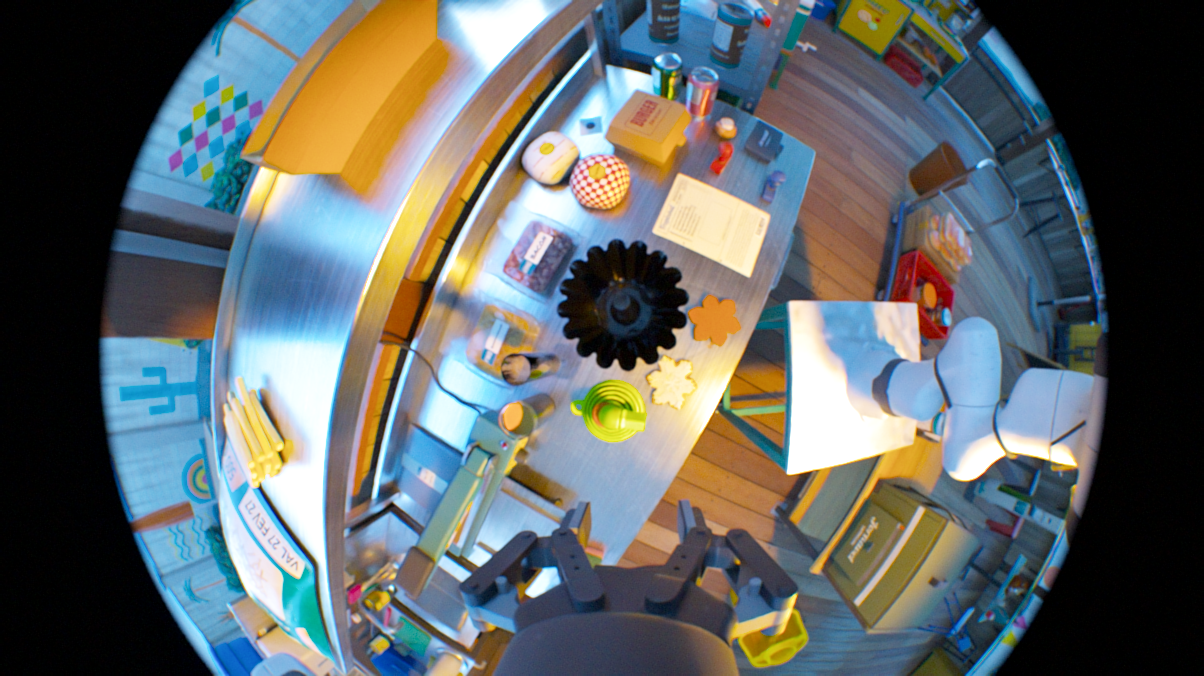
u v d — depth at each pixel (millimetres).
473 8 140
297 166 105
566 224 619
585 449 618
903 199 1258
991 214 1060
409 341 635
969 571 1036
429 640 728
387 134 145
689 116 531
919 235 988
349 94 110
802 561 1368
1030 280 907
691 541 133
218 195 1121
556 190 622
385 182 144
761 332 1410
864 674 1191
